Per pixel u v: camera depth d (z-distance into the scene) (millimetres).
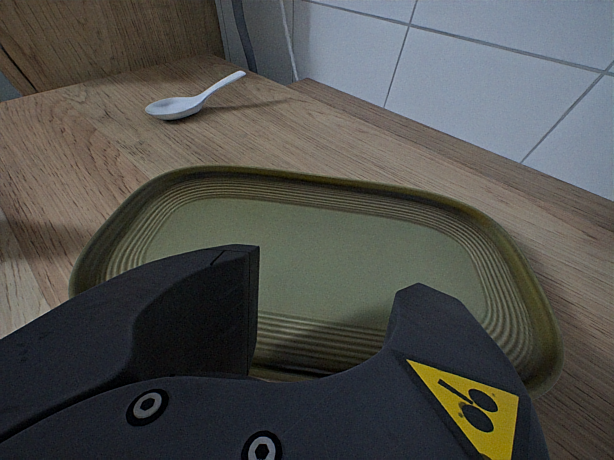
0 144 264
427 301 72
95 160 255
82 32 365
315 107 358
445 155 296
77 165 249
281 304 158
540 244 215
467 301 166
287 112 344
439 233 203
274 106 353
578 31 214
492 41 253
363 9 315
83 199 220
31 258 180
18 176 234
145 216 198
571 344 162
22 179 232
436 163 285
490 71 268
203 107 340
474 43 263
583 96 233
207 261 76
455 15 261
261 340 143
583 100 235
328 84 414
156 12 416
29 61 343
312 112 347
